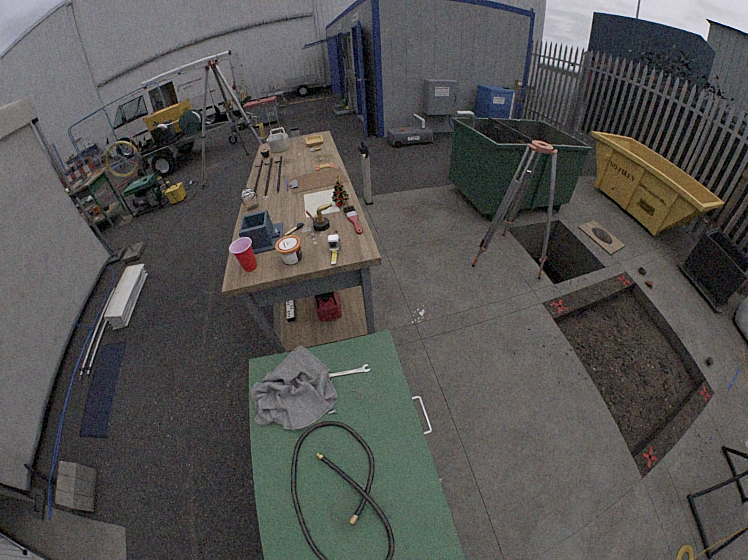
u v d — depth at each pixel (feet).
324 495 2.312
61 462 2.931
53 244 5.453
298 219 4.171
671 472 2.834
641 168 7.485
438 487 2.312
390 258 7.644
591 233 8.038
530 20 10.162
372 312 4.511
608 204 9.561
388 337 3.608
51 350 4.842
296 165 5.687
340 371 3.308
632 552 2.098
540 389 4.796
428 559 1.801
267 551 1.860
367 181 8.918
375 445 2.674
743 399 2.987
